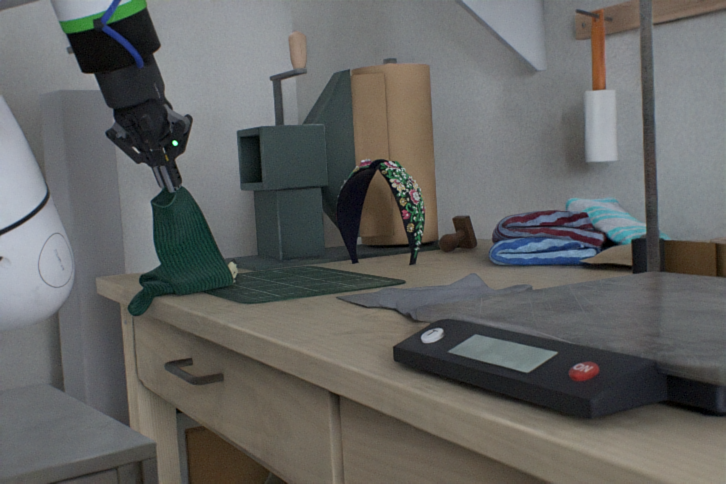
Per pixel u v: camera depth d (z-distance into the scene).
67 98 1.680
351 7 2.110
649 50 0.860
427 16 1.838
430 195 1.569
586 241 1.241
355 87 1.534
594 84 1.361
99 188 1.726
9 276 0.777
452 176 1.813
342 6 2.148
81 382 1.729
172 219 1.155
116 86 1.091
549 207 1.565
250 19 2.347
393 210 1.544
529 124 1.591
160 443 1.431
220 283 1.181
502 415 0.537
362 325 0.866
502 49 1.637
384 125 1.530
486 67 1.683
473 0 1.459
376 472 0.735
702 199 1.278
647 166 0.883
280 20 2.386
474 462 0.610
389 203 1.540
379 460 0.729
